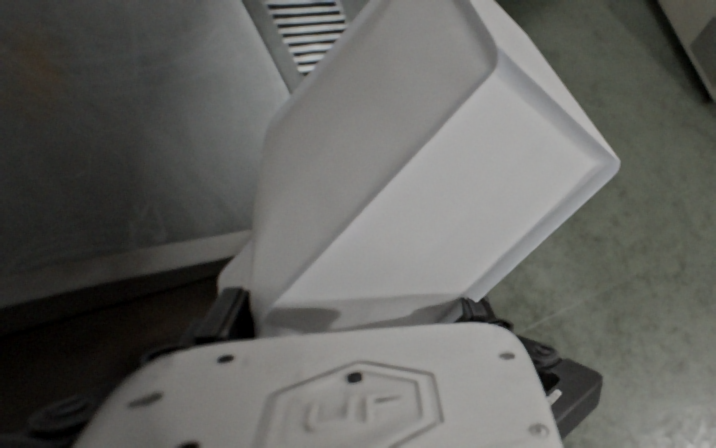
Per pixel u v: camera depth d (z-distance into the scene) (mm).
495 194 174
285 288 162
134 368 352
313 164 169
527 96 155
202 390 115
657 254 1629
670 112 1855
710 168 1860
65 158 371
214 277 386
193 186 398
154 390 114
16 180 357
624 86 1790
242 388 117
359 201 157
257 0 1300
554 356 189
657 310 1563
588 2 1838
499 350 152
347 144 164
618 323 1487
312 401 117
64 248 356
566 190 190
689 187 1783
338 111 172
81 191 369
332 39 1364
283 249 167
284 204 171
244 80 438
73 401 130
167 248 351
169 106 408
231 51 441
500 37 156
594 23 1819
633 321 1513
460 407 123
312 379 125
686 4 1800
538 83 155
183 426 105
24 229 351
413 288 189
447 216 172
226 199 405
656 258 1622
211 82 427
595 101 1708
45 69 382
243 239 379
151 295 367
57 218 359
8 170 357
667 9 1881
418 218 167
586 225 1541
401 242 171
